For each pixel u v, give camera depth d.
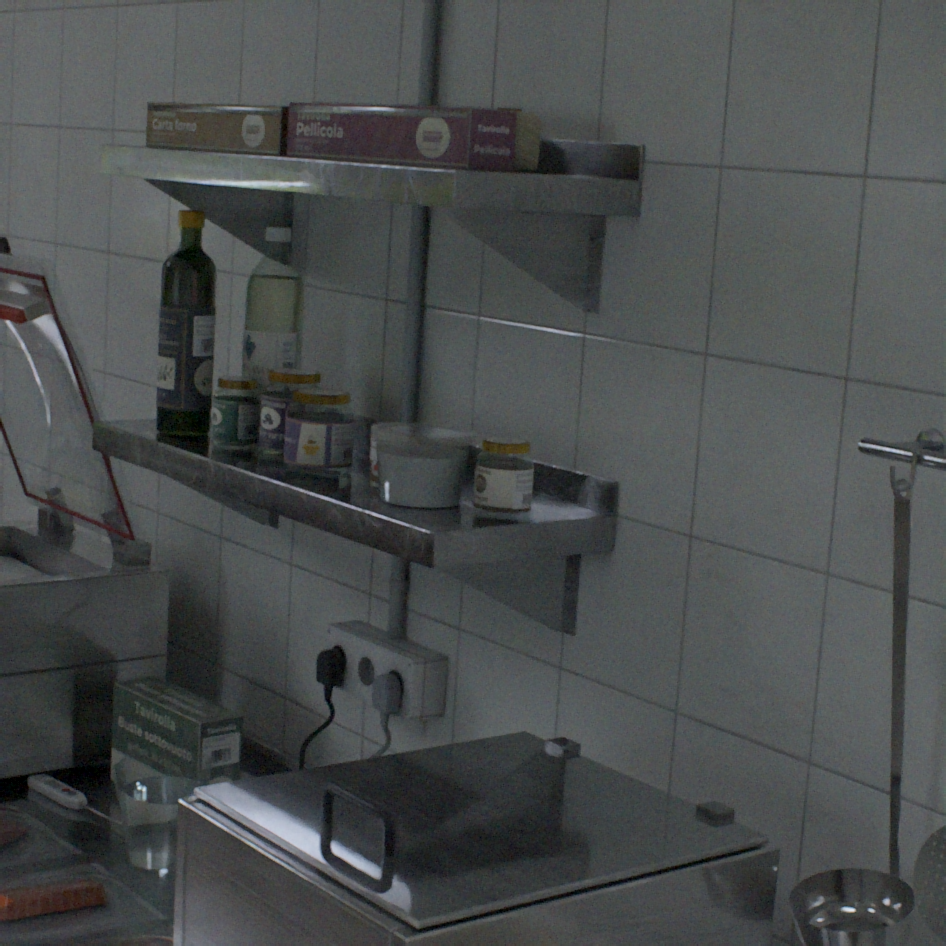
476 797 1.855
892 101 1.830
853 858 1.922
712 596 2.062
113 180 3.106
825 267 1.910
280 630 2.768
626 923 1.690
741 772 2.041
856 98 1.866
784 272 1.954
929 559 1.826
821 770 1.950
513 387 2.314
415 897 1.595
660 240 2.097
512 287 2.305
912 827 1.859
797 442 1.953
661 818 1.828
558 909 1.635
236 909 1.748
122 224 3.088
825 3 1.890
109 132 3.108
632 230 2.132
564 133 2.214
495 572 2.169
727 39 1.999
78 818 2.594
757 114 1.972
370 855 1.684
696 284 2.056
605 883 1.680
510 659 2.347
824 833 1.951
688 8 2.042
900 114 1.824
